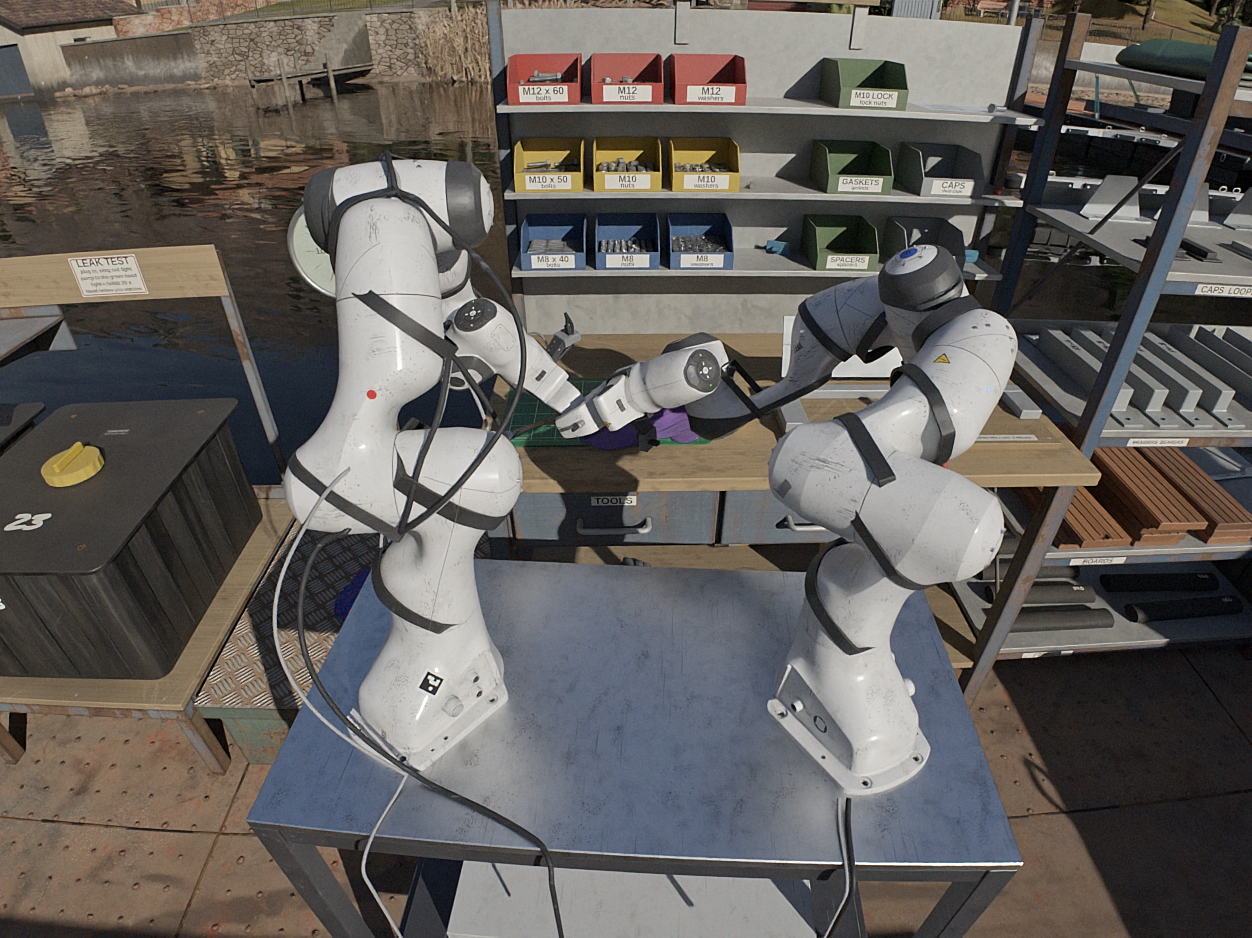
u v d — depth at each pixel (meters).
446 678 0.833
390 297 0.674
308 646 1.685
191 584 1.696
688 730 0.871
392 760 0.782
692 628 1.013
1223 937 1.349
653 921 1.159
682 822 0.770
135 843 1.537
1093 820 1.602
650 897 1.193
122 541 1.402
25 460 1.655
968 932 1.404
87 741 1.758
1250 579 2.087
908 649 0.978
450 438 0.717
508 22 1.437
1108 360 1.388
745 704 0.903
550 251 1.623
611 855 0.741
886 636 0.795
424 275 0.697
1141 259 1.312
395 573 0.776
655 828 0.764
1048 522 1.459
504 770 0.822
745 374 1.174
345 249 0.675
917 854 0.734
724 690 0.922
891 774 0.806
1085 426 1.470
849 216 1.700
